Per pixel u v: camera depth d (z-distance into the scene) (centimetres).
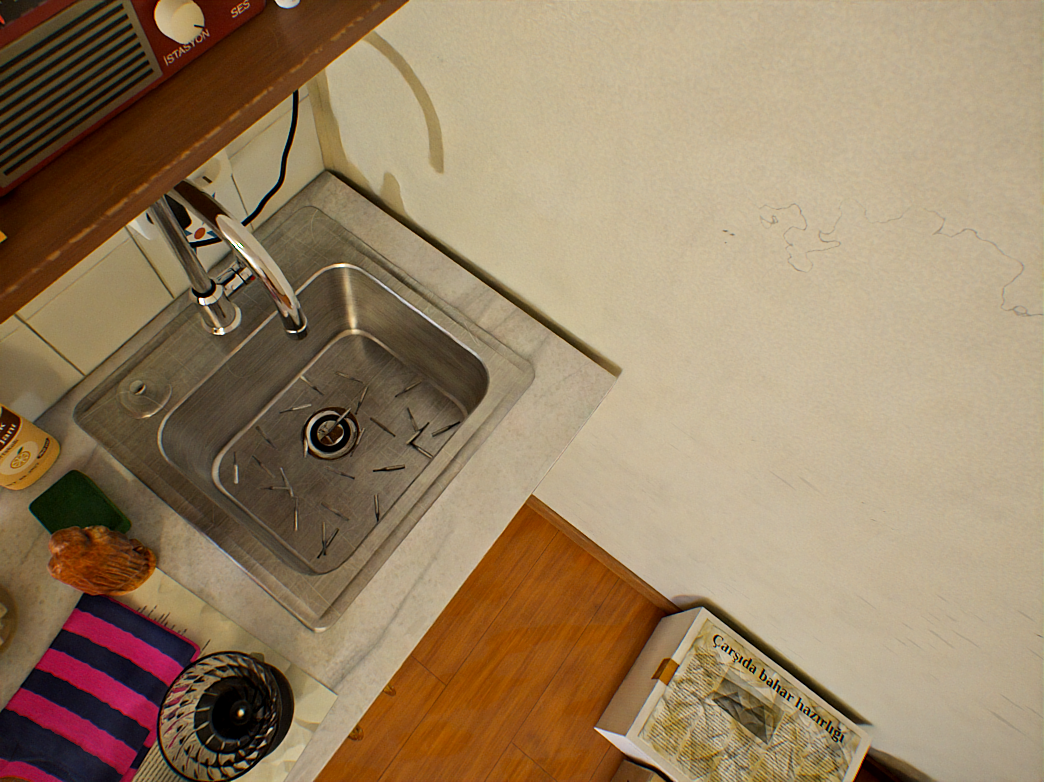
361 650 83.3
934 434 71.1
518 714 163.3
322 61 61.8
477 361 100.7
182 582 84.8
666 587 163.4
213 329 97.3
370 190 111.1
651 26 57.5
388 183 105.6
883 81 48.9
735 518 114.0
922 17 44.5
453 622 170.2
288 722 77.0
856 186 56.2
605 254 84.2
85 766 75.7
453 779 156.9
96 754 76.1
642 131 66.3
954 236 54.0
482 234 99.0
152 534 86.8
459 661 166.8
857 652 122.0
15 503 86.9
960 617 92.9
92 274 83.9
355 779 155.5
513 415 96.9
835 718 141.5
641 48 59.6
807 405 80.7
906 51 46.6
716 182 65.1
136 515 87.5
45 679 78.7
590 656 169.6
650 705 140.0
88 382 93.9
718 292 76.2
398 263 105.2
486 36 70.2
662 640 159.5
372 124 96.2
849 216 58.7
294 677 81.5
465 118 82.1
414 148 93.9
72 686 78.6
